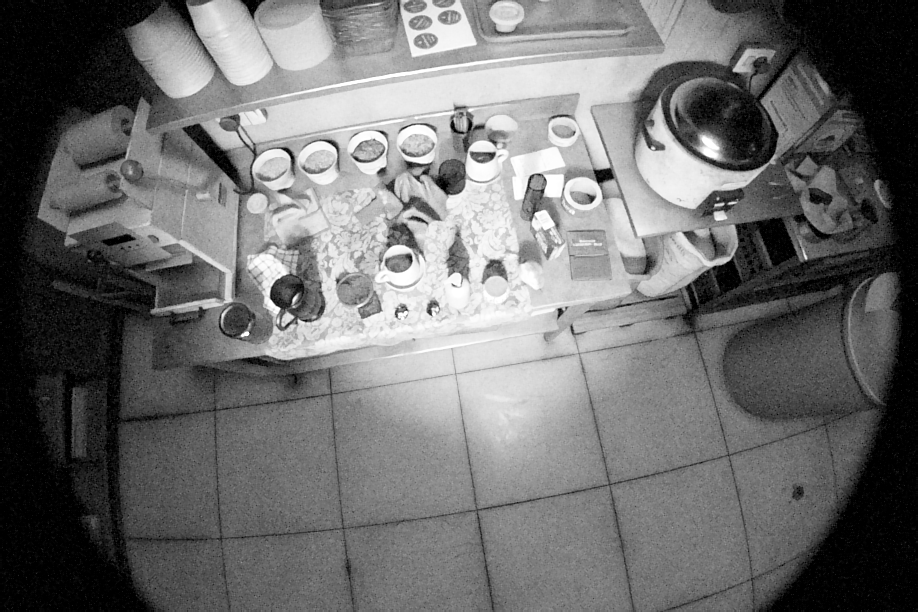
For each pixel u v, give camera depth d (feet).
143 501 5.451
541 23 2.289
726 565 4.964
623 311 5.870
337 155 3.873
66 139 2.260
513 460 5.561
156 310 3.187
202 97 2.209
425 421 5.763
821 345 3.919
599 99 3.832
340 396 5.908
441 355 6.053
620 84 3.658
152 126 2.162
